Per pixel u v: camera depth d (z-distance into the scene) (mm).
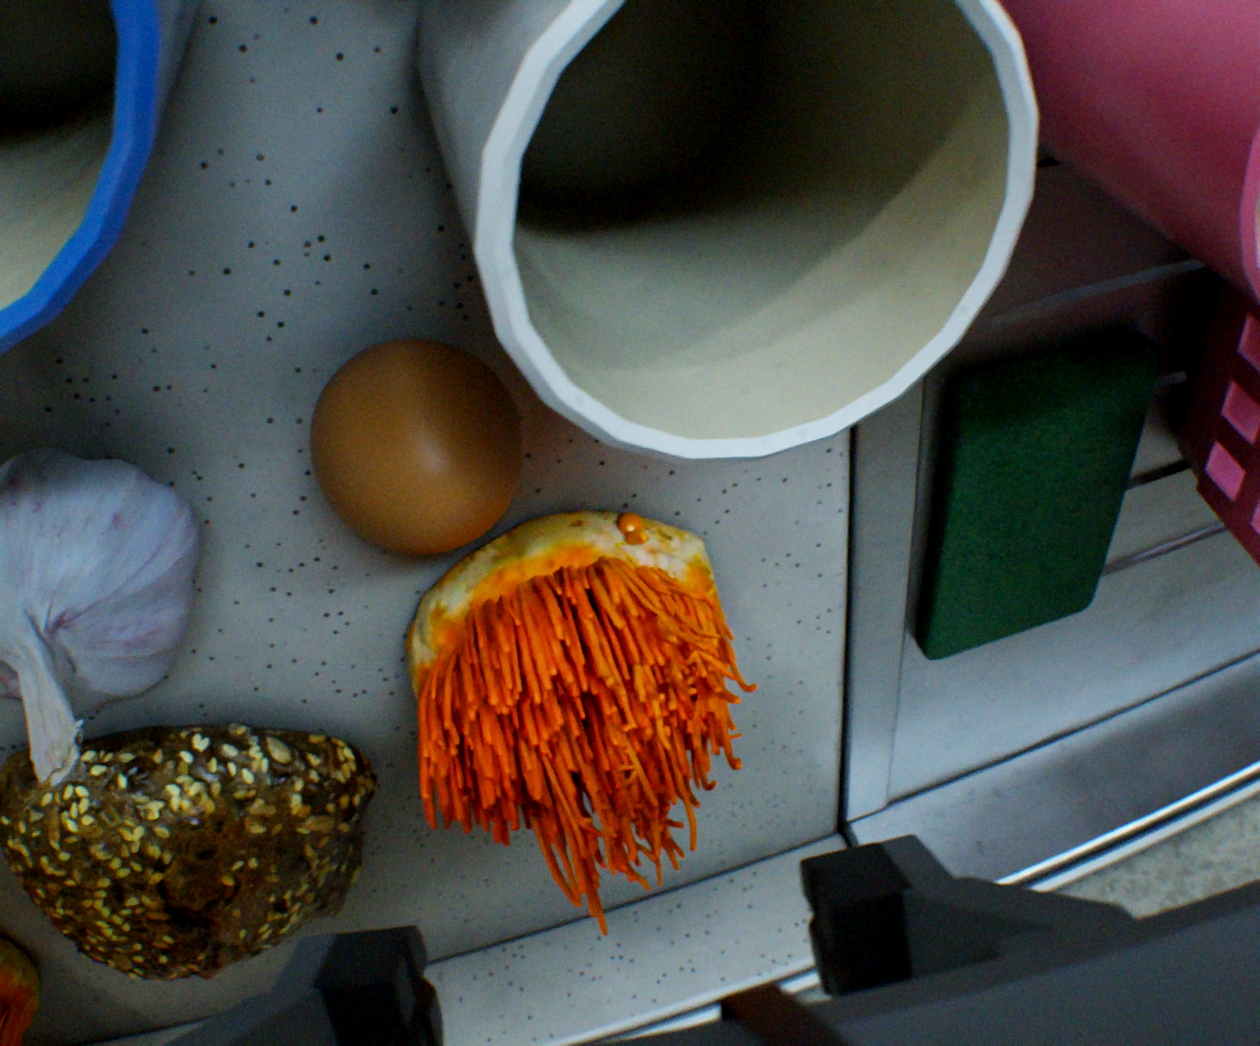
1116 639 376
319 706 270
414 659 253
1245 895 71
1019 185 122
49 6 143
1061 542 309
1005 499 288
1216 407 275
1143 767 392
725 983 354
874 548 293
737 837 377
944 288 135
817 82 164
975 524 291
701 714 244
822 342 148
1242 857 365
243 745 252
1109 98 162
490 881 349
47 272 95
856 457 270
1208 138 141
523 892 359
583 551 241
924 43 125
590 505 252
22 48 145
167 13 90
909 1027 65
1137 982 63
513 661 221
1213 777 382
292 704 266
